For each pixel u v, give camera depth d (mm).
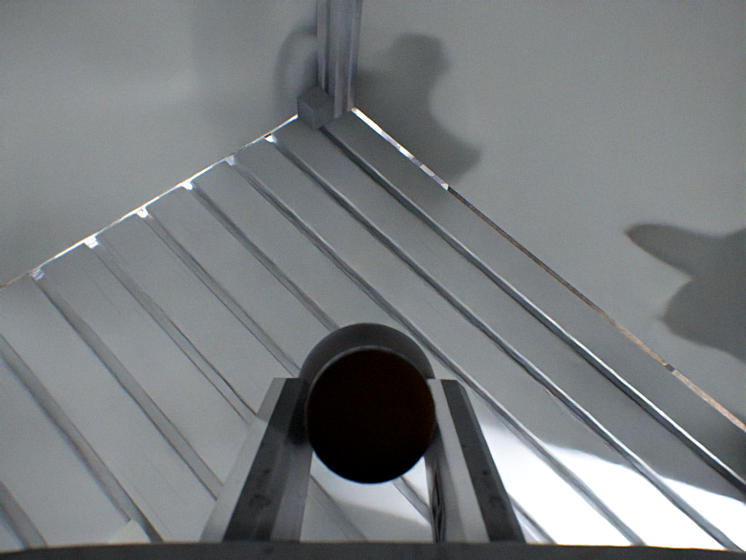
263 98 491
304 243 474
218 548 53
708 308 396
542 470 404
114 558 52
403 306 456
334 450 89
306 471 109
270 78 480
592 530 388
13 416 376
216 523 70
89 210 430
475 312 463
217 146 489
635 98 337
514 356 456
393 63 478
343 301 451
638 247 407
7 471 360
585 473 408
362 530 368
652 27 306
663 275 407
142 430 381
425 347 454
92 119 375
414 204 513
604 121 363
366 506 376
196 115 444
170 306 429
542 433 418
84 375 395
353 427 90
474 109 441
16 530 350
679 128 329
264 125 518
